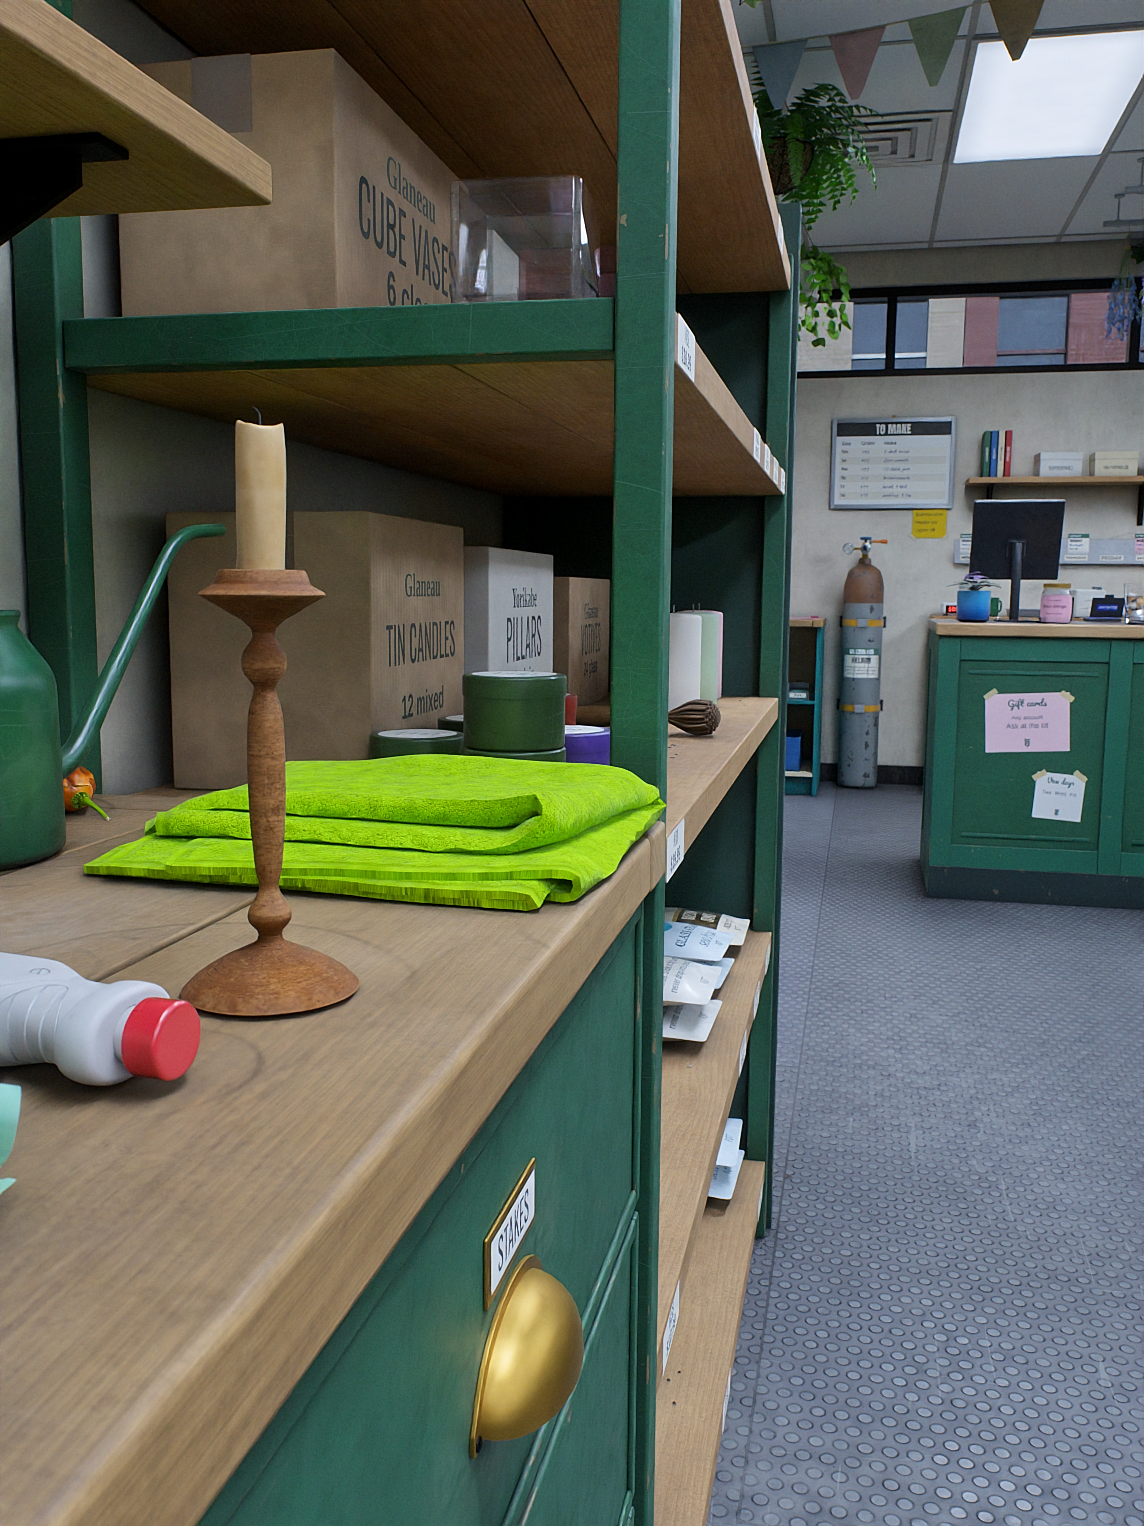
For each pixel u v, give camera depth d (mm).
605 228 1544
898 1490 1469
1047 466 6341
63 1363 231
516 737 853
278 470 416
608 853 625
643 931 796
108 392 950
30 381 840
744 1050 1522
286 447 1243
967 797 4262
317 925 531
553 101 1143
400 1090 357
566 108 1159
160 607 1031
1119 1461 1522
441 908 561
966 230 6199
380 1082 363
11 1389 223
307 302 889
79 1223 281
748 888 2009
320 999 423
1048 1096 2624
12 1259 266
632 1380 794
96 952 488
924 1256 1988
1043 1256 1991
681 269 1738
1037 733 4188
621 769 728
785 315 1860
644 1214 819
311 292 887
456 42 1021
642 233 745
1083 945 3753
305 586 419
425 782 708
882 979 3406
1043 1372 1694
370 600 959
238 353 812
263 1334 259
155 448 1015
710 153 1275
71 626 858
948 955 3637
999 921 4018
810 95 4111
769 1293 1879
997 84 4393
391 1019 416
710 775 1111
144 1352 234
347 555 957
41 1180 301
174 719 1000
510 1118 490
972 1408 1618
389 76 1090
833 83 4420
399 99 1142
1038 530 4432
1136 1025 3061
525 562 1403
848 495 6739
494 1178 471
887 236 6316
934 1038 2959
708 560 1960
